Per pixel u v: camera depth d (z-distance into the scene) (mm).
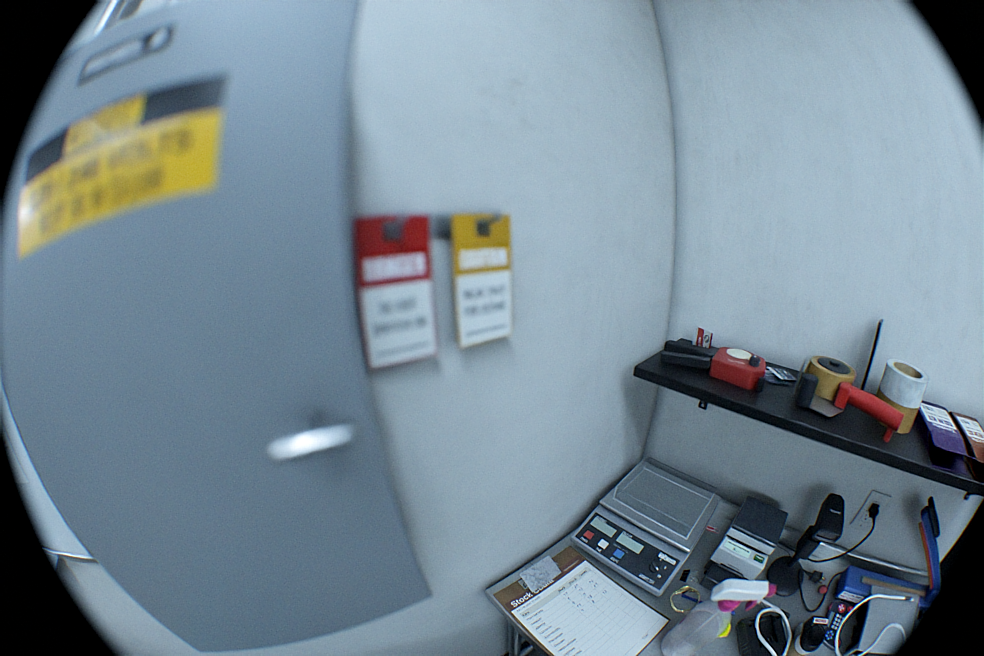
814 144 356
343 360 189
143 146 74
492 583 544
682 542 502
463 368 383
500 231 345
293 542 176
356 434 164
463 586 486
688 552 492
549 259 434
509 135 351
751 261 546
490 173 348
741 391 442
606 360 583
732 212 558
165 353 111
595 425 616
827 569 300
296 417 173
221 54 87
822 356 398
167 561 94
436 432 377
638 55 485
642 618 400
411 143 283
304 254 161
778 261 494
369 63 229
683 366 561
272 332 157
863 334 345
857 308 354
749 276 557
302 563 182
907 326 247
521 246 399
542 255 424
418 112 277
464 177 329
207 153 106
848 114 260
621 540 577
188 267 116
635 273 589
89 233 59
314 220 160
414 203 302
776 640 201
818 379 324
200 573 115
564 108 394
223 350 138
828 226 383
